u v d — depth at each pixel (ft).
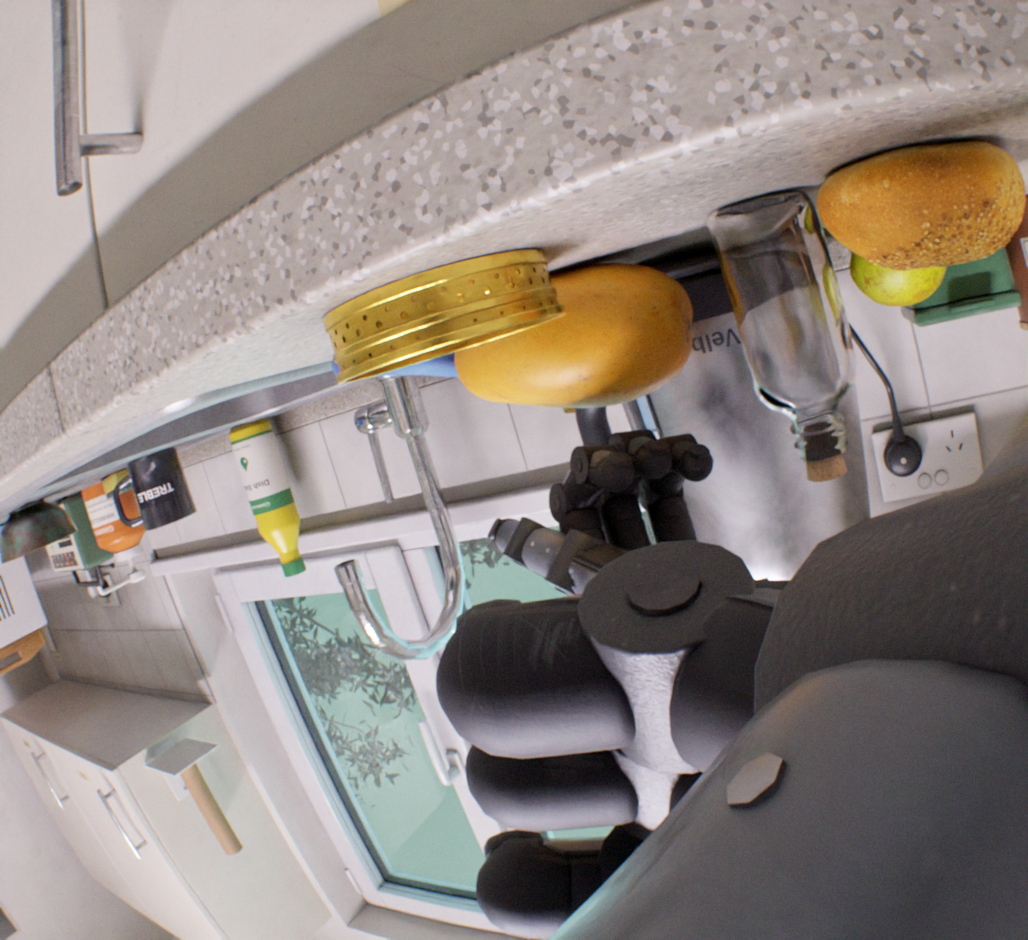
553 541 0.957
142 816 3.627
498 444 2.851
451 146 0.509
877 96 0.373
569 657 0.198
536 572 0.984
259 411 2.763
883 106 0.385
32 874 5.070
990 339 1.945
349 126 0.624
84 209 0.855
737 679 0.169
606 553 0.888
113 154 0.735
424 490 2.729
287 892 4.430
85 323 0.907
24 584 4.532
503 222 0.525
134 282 0.826
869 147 0.537
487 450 2.880
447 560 2.757
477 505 2.899
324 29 0.606
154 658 4.621
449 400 2.897
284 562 3.188
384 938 4.482
